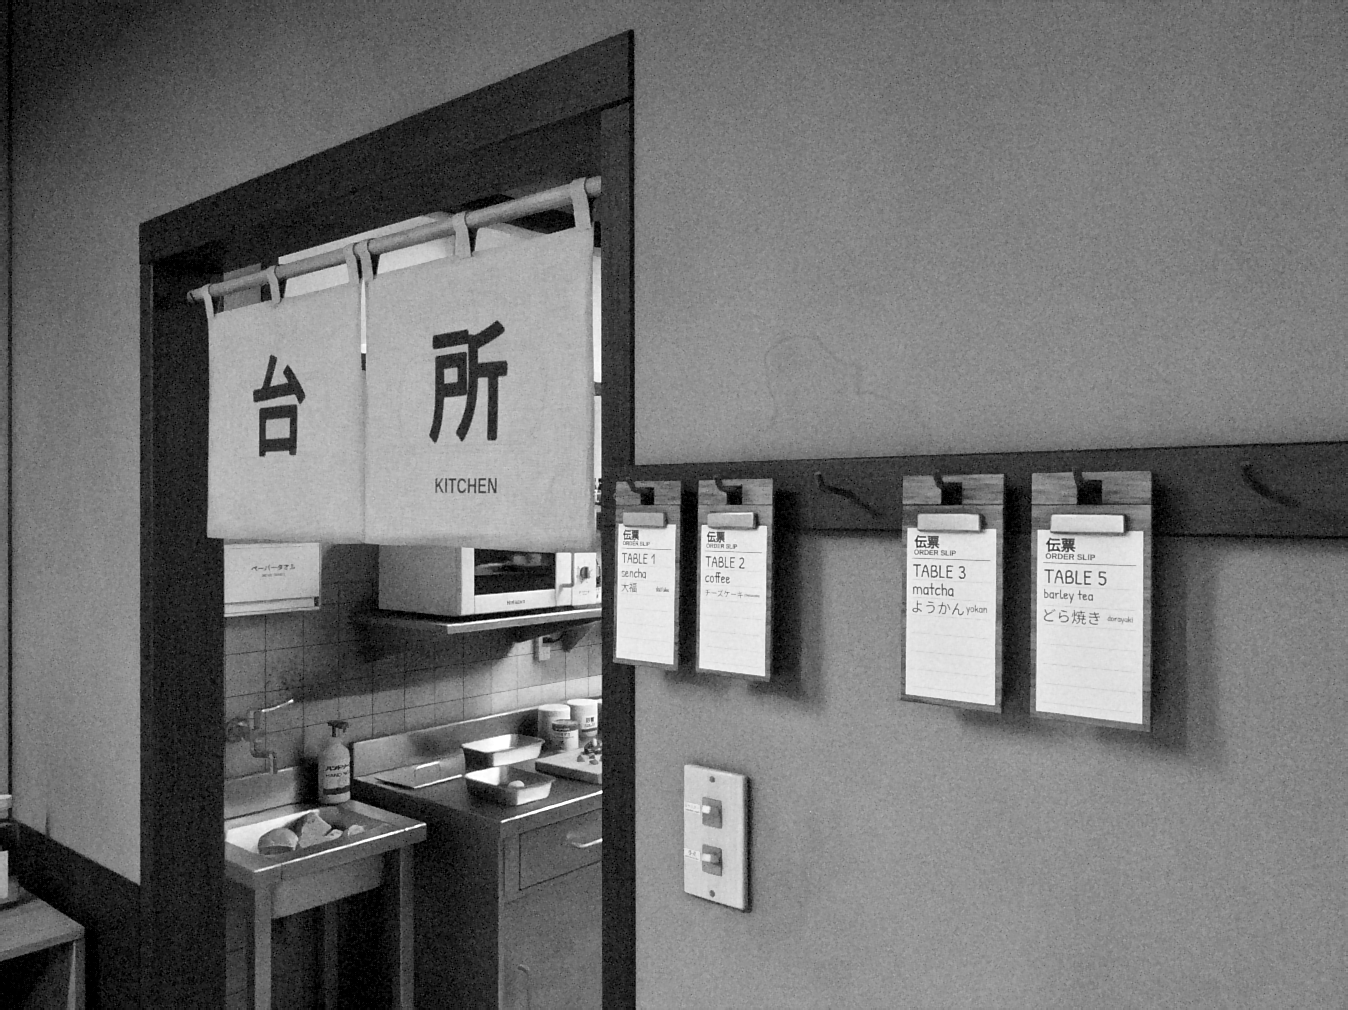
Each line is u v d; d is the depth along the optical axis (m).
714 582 0.921
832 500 0.873
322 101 1.407
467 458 1.302
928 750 0.839
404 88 1.289
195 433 1.786
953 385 0.826
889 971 0.862
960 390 0.822
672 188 1.012
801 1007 0.917
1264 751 0.686
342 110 1.376
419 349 1.365
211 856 1.805
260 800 2.534
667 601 0.955
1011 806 0.795
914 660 0.795
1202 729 0.710
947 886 0.829
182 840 1.767
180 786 1.765
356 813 2.524
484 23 1.192
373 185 1.326
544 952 2.474
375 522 1.429
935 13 0.836
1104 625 0.706
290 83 1.459
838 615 0.893
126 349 1.800
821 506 0.880
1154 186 0.730
